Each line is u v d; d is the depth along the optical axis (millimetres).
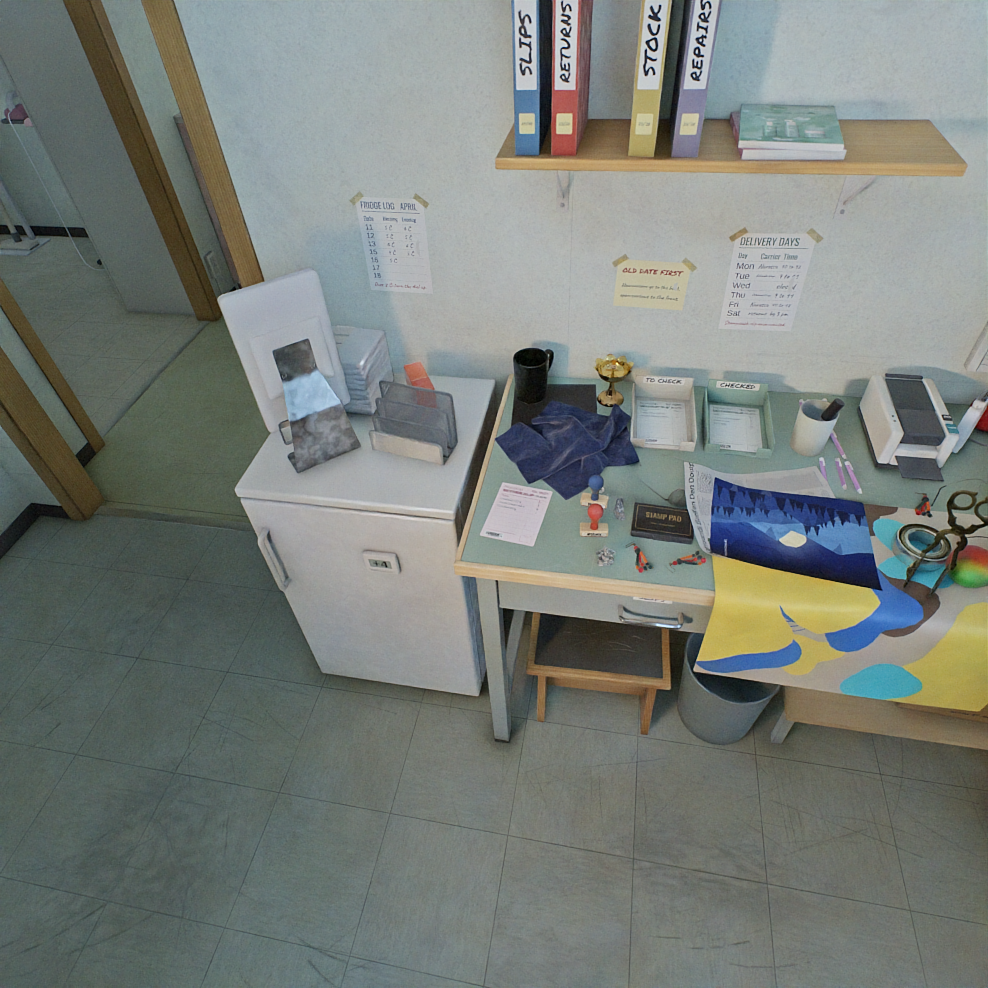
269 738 1806
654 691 1647
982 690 1129
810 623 1095
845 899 1471
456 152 1265
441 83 1185
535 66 970
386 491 1328
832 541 1176
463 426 1461
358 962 1434
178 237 3110
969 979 1361
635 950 1424
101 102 2769
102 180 3025
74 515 2419
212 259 3315
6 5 2568
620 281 1386
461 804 1657
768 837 1568
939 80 1048
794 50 1056
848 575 1121
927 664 1104
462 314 1518
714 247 1302
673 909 1474
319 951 1452
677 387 1462
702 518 1218
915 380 1346
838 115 1107
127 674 1970
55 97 2790
